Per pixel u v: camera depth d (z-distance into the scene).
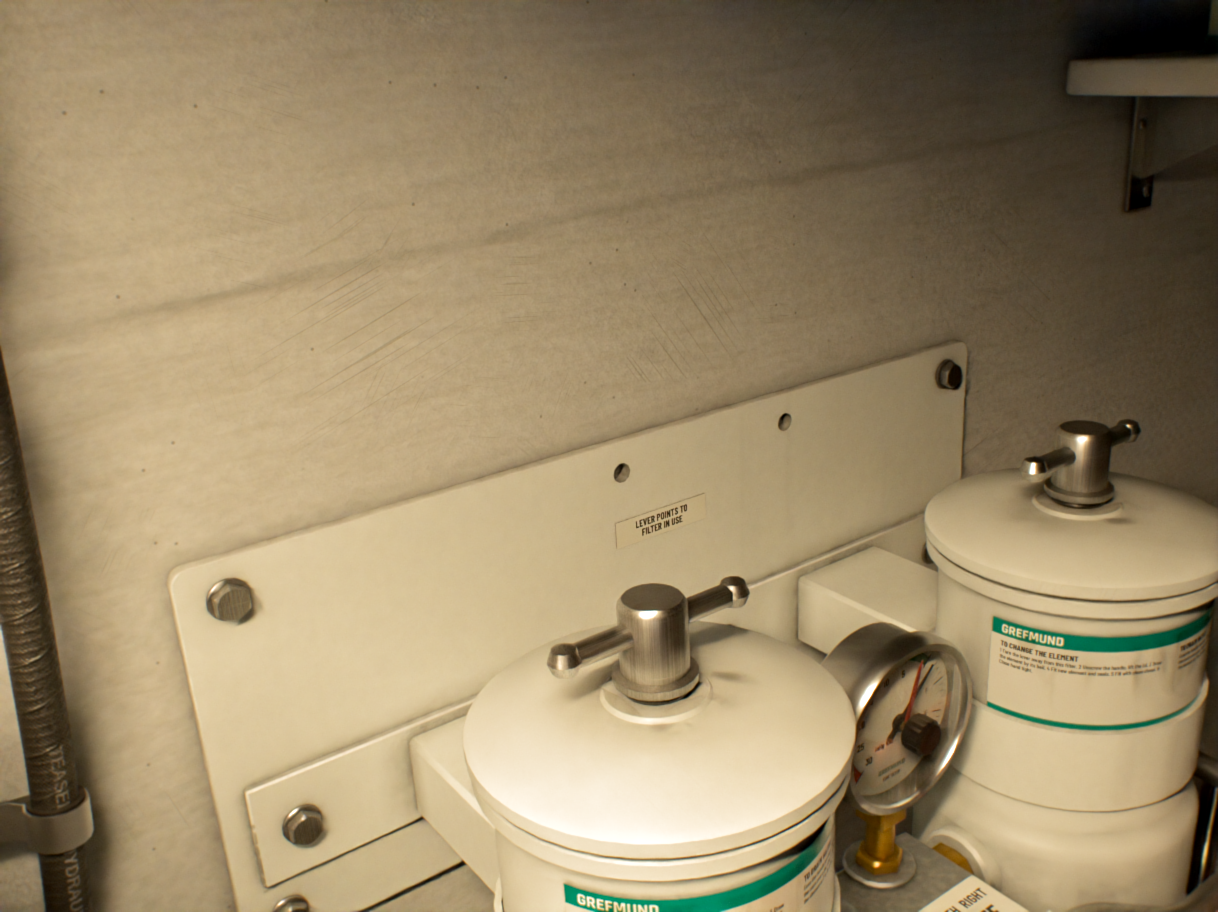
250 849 0.428
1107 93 0.590
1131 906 0.441
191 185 0.364
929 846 0.480
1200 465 0.809
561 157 0.441
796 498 0.557
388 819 0.457
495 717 0.342
